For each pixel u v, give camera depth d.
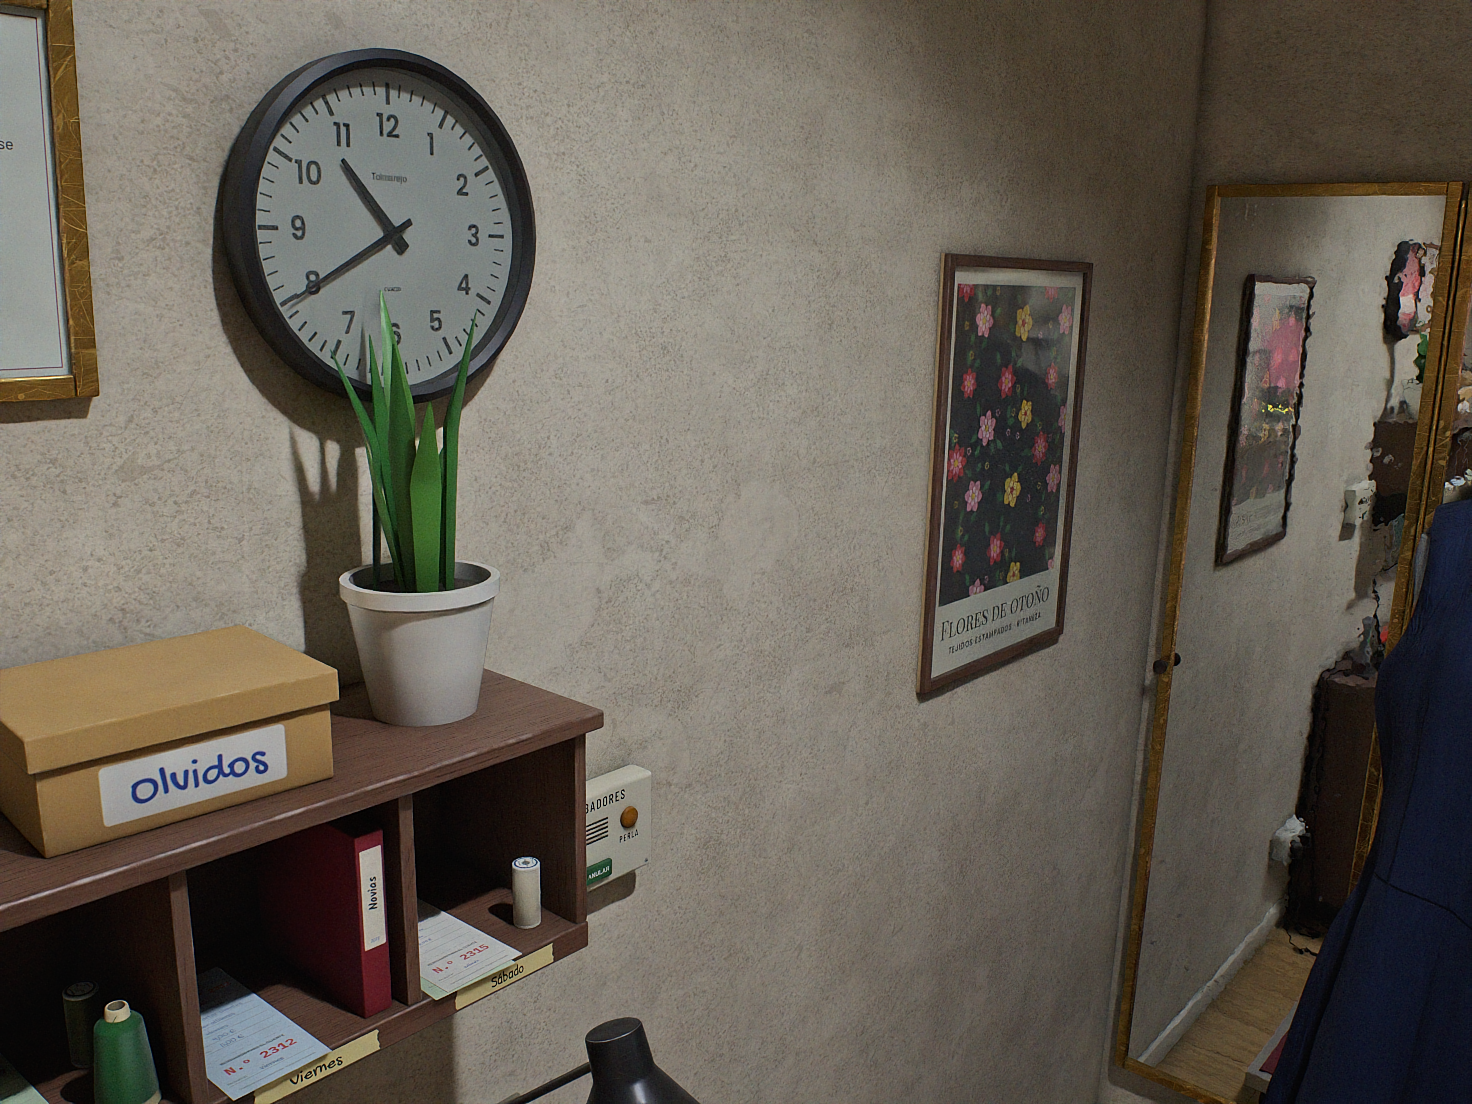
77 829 0.724
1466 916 1.309
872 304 1.543
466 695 0.962
